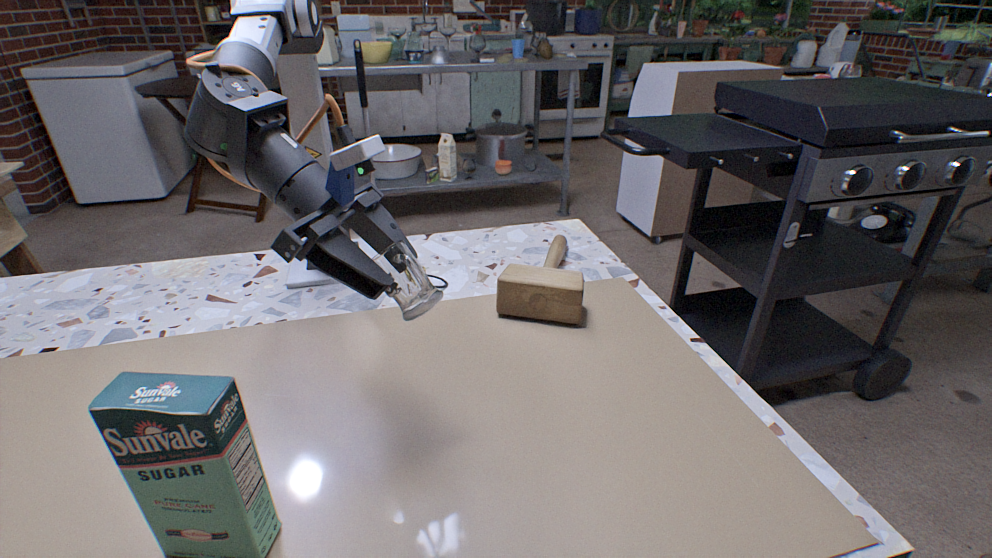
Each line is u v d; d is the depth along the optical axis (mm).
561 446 539
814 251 1592
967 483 1412
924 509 1340
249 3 574
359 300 799
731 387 626
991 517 1318
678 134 1288
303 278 836
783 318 1867
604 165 4049
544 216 3111
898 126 1193
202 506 387
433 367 652
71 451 528
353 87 2677
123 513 466
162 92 2626
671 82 2374
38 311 767
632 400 601
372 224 504
